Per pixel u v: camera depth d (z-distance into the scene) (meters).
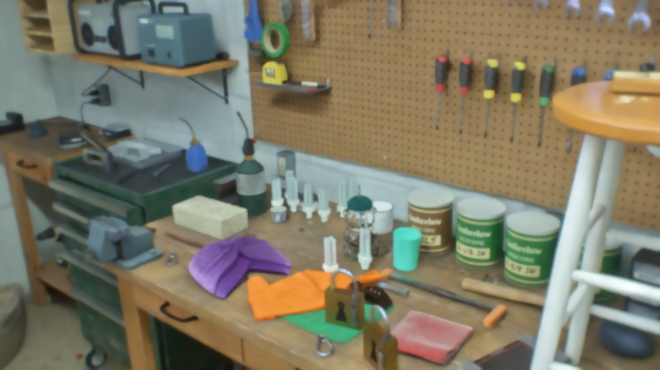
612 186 1.184
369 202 1.852
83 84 3.240
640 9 1.437
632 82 1.053
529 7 1.645
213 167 2.574
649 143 0.899
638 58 1.512
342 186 2.141
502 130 1.790
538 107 1.704
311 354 1.455
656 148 1.471
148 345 2.117
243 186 2.179
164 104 2.835
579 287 1.277
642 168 1.575
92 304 2.655
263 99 2.383
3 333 2.908
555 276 1.095
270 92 2.349
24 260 3.532
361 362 1.421
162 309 1.859
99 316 2.724
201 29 2.329
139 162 2.558
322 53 2.136
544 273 1.680
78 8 2.652
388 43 1.955
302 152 2.357
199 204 2.159
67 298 3.556
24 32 2.859
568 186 1.710
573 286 1.583
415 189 2.073
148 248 1.953
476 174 1.883
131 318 2.095
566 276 1.084
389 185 2.135
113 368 2.944
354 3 1.996
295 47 2.207
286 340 1.510
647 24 1.434
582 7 1.561
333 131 2.201
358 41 2.027
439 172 1.965
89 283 2.698
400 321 1.569
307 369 1.450
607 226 1.225
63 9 2.704
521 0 1.654
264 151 2.492
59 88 3.414
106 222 1.884
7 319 2.923
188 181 2.388
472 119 1.841
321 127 2.232
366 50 2.016
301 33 2.172
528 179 1.780
